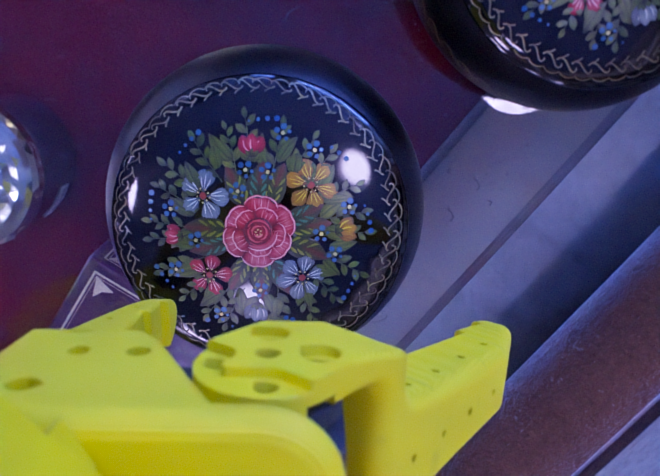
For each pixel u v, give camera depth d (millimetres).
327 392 88
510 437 237
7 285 483
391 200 194
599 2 173
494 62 190
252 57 193
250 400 84
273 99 184
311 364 89
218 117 185
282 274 198
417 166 210
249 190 190
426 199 421
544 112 341
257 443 76
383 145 190
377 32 425
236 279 199
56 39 427
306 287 200
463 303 272
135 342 95
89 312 351
